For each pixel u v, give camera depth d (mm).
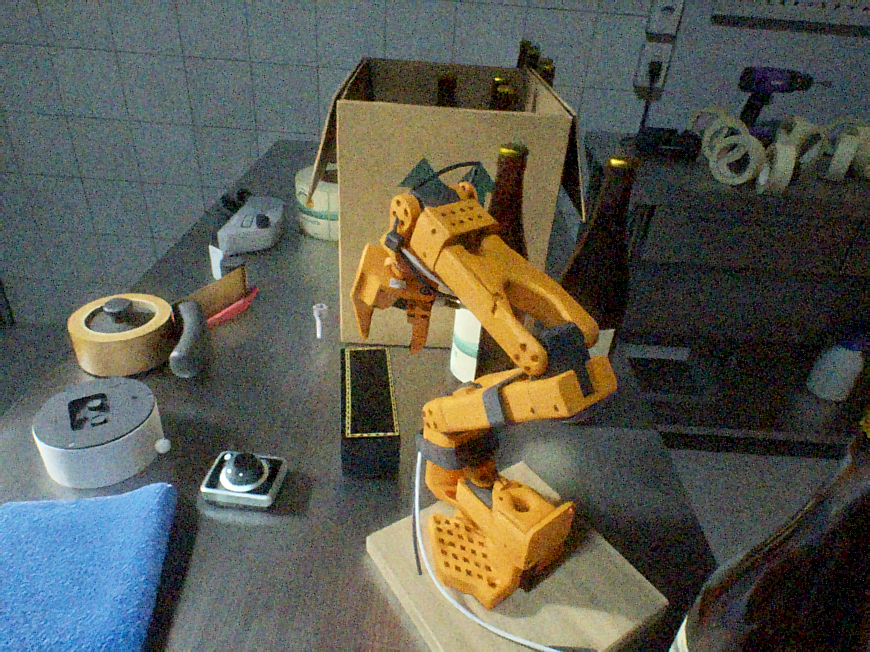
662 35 1677
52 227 2040
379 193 654
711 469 1826
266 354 726
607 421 661
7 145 1894
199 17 1685
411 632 438
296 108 1810
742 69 1720
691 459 1858
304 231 1044
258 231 954
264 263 936
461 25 1679
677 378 1952
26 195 1981
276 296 849
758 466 1852
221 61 1745
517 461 598
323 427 621
